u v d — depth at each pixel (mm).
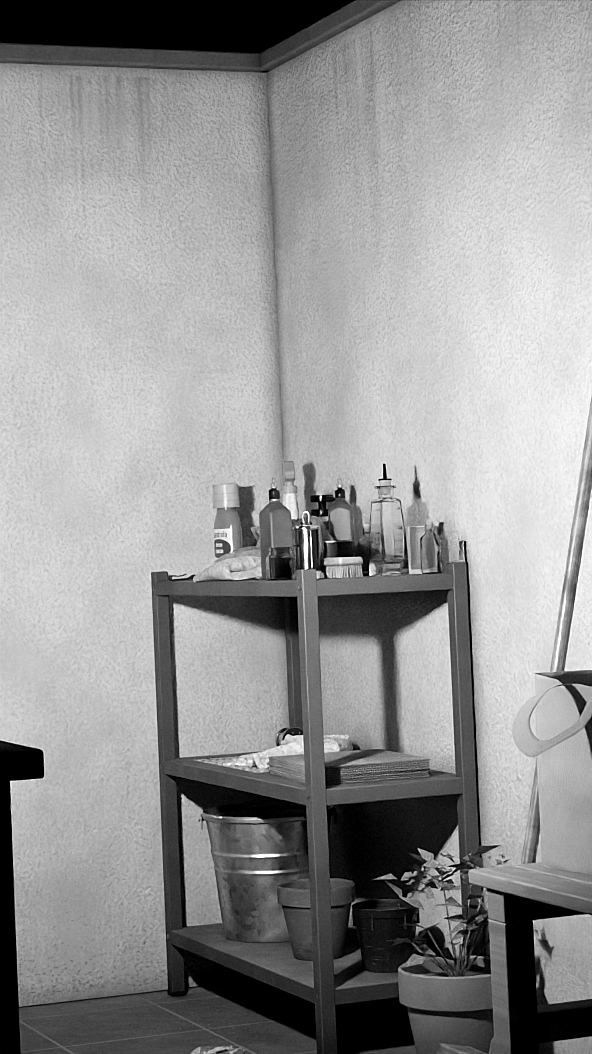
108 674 5011
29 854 4928
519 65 4134
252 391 5164
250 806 4982
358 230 4782
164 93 5123
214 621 5105
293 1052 4362
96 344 5037
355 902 4884
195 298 5126
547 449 4077
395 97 4604
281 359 5177
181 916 4958
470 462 4348
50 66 5030
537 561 4121
